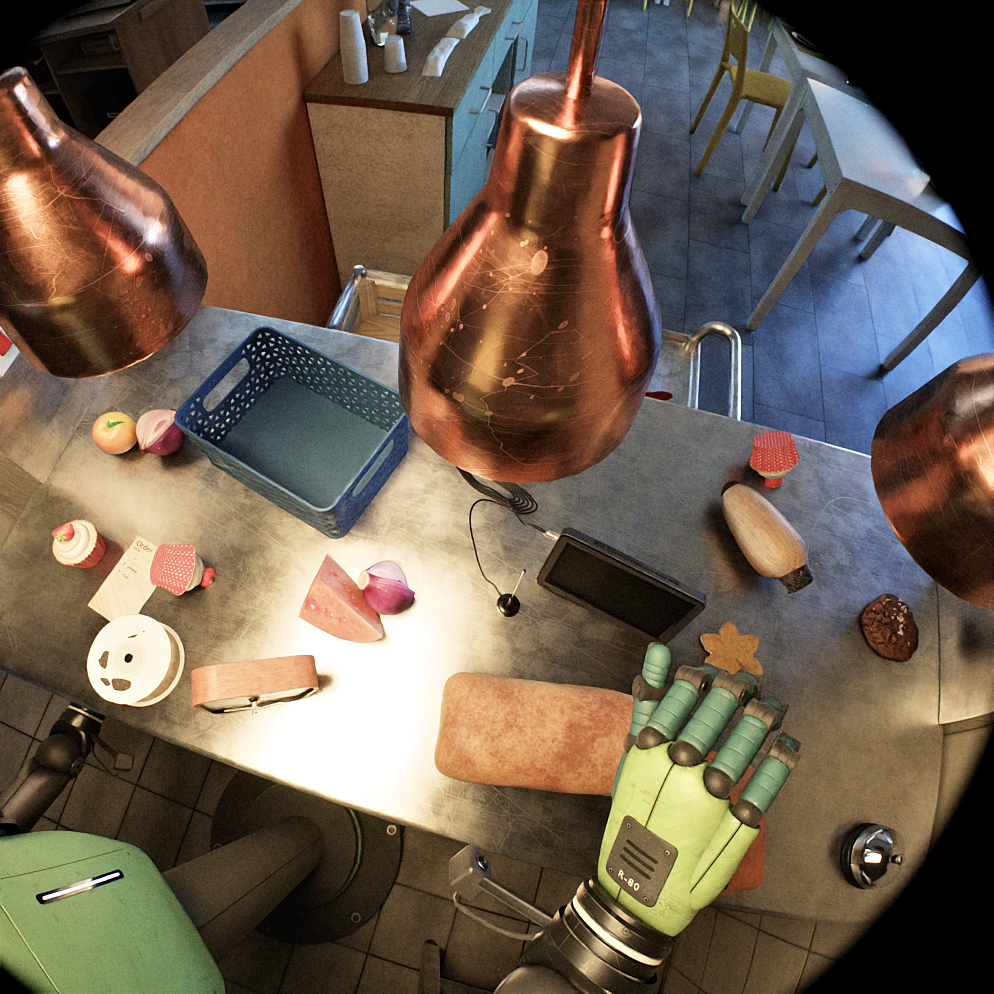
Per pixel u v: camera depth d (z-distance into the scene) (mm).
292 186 1517
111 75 2282
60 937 342
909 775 593
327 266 1922
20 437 736
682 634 684
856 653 663
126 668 643
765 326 2152
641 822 272
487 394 298
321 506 767
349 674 677
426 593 717
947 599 664
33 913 338
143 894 477
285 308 1696
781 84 2261
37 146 296
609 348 282
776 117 2483
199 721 657
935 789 580
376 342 895
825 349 2100
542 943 282
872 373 2047
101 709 664
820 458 784
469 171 1780
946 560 307
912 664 651
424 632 696
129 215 352
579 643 684
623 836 278
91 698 670
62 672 684
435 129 1413
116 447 784
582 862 581
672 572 719
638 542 738
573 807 606
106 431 772
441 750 538
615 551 618
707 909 1211
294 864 1033
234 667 560
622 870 273
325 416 829
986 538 275
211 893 672
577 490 773
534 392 290
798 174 2612
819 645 670
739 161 2646
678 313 2184
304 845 1148
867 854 527
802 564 654
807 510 749
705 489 768
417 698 662
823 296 2226
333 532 728
